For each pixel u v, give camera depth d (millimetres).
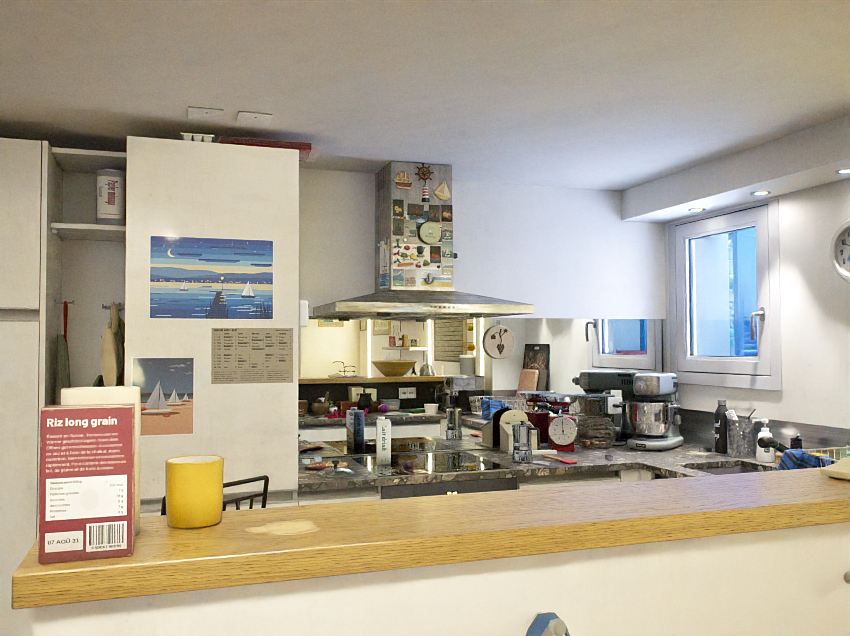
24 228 2740
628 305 4072
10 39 2027
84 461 905
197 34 1998
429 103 2577
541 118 2752
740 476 1461
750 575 1212
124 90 2435
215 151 2806
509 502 1228
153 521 1104
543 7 1845
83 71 2265
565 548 1077
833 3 1828
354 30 1976
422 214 3401
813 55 2158
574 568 1108
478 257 3793
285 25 1944
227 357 2797
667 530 1134
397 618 1018
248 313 2827
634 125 2845
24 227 2740
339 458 3485
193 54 2136
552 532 1071
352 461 3394
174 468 1060
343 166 3483
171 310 2737
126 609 909
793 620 1237
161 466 2710
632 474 3351
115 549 913
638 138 3025
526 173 3639
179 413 2735
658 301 4136
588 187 3969
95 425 911
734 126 2862
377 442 3278
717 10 1865
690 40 2049
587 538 1089
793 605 1238
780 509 1204
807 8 1855
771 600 1224
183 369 2745
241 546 965
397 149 3183
